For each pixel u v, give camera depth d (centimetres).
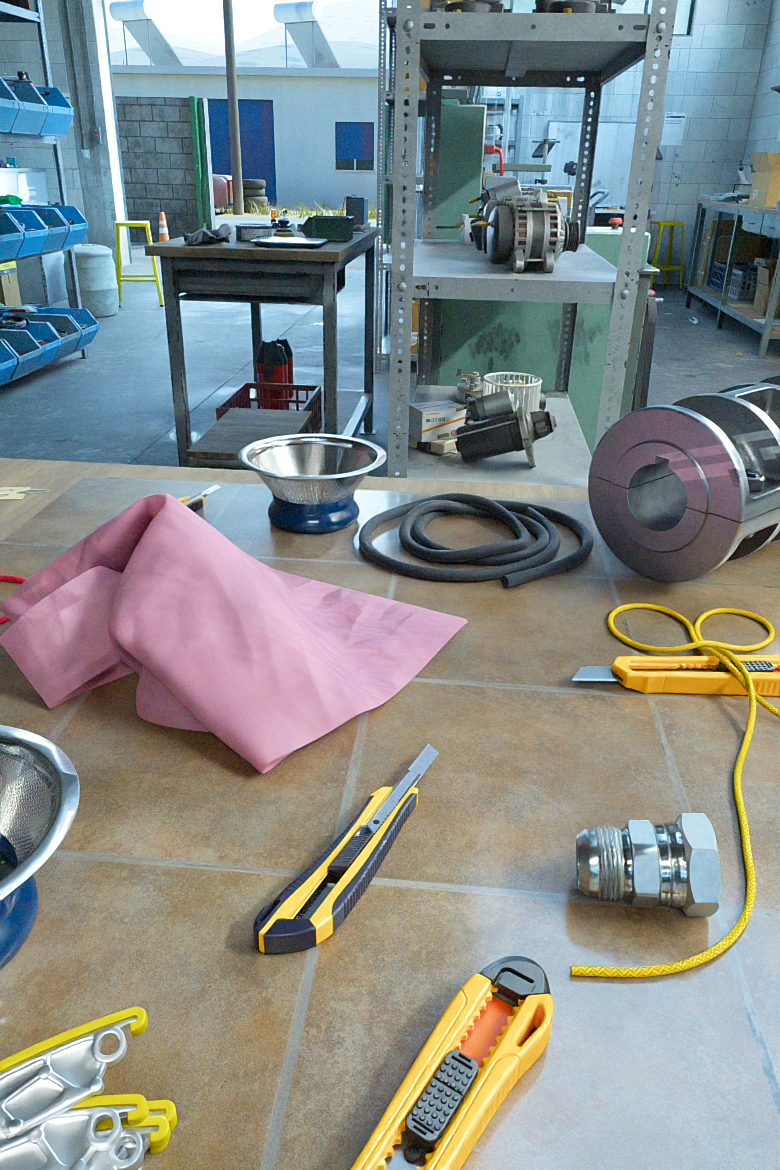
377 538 80.1
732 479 64.8
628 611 67.8
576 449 203.1
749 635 64.7
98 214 972.7
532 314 266.4
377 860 41.8
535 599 69.3
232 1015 35.0
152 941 38.3
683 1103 32.1
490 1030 33.9
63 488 90.9
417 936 38.8
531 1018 33.9
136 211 1275.2
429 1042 32.5
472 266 177.3
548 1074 33.0
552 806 46.9
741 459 69.6
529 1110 31.8
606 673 57.8
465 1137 29.4
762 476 67.1
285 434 237.6
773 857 43.7
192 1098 31.9
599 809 46.7
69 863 42.4
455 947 38.3
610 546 75.4
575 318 245.1
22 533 79.4
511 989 34.6
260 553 76.4
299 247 266.2
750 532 67.0
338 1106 31.7
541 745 51.8
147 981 36.4
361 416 354.4
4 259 435.2
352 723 53.4
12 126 413.7
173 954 37.7
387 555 76.6
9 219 417.1
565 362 253.1
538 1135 30.9
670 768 50.1
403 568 72.4
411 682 57.8
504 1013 34.5
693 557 69.2
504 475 184.8
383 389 475.9
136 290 815.6
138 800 46.6
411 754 50.7
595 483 74.9
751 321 597.4
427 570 71.7
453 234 256.3
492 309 266.9
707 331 669.7
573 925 39.5
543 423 185.8
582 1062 33.5
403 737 52.2
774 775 49.7
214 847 43.6
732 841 44.7
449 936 38.8
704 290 748.8
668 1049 34.1
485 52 189.0
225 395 456.4
